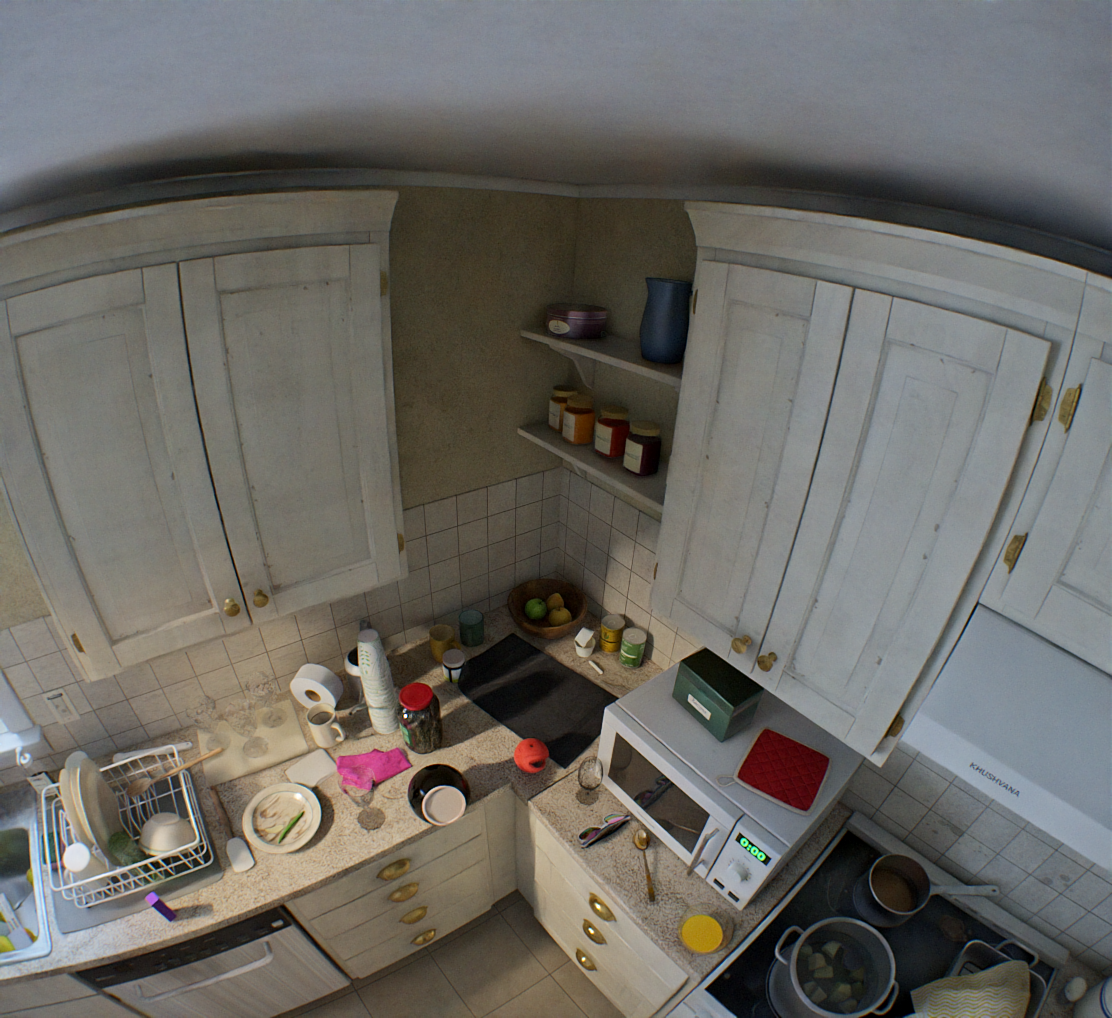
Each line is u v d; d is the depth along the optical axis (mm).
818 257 699
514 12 255
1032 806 466
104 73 221
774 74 323
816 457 782
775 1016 752
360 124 579
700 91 402
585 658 1721
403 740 1371
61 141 337
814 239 682
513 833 1492
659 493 1310
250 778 1180
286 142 646
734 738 1109
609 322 1512
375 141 713
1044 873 780
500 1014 1337
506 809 1402
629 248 1377
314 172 985
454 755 1347
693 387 932
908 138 403
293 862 1003
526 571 1944
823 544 804
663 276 1318
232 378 815
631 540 1665
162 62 241
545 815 1208
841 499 762
